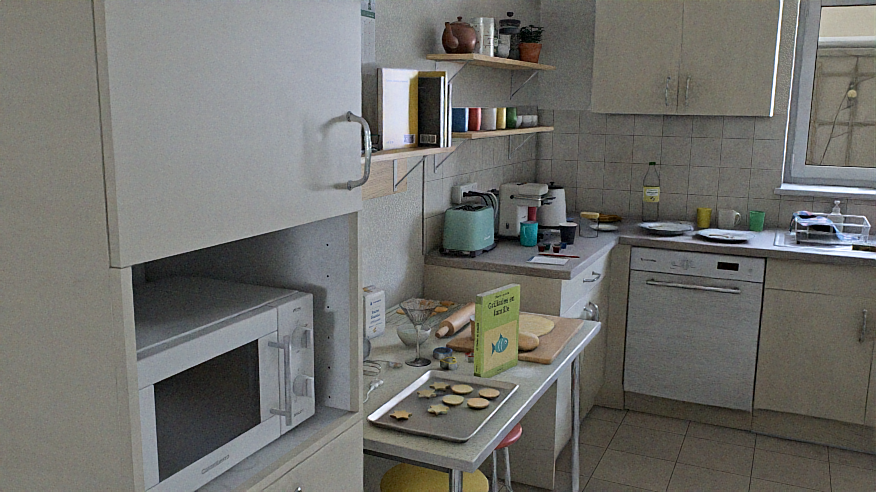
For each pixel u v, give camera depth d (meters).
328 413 1.554
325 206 1.382
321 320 1.564
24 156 1.008
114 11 0.924
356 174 1.470
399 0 2.781
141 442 1.026
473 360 2.294
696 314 3.579
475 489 2.151
